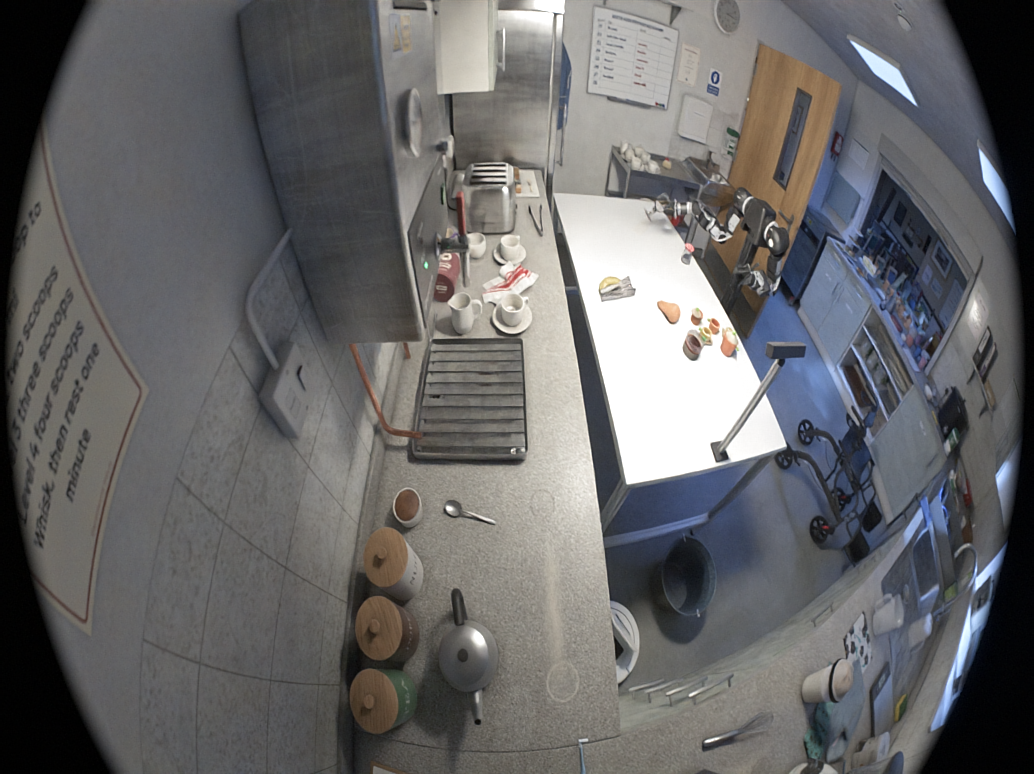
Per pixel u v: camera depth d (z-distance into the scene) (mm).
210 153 210
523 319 1105
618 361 1127
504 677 533
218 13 147
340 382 596
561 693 514
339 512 560
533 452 833
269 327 366
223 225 255
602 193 2721
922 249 3035
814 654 437
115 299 104
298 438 400
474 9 794
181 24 100
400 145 373
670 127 2279
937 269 1640
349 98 291
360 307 490
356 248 421
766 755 332
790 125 1545
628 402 1027
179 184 172
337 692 427
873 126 1327
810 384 2151
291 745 251
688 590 1342
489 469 803
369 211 388
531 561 677
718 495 1653
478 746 448
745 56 1731
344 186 360
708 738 404
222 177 239
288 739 251
